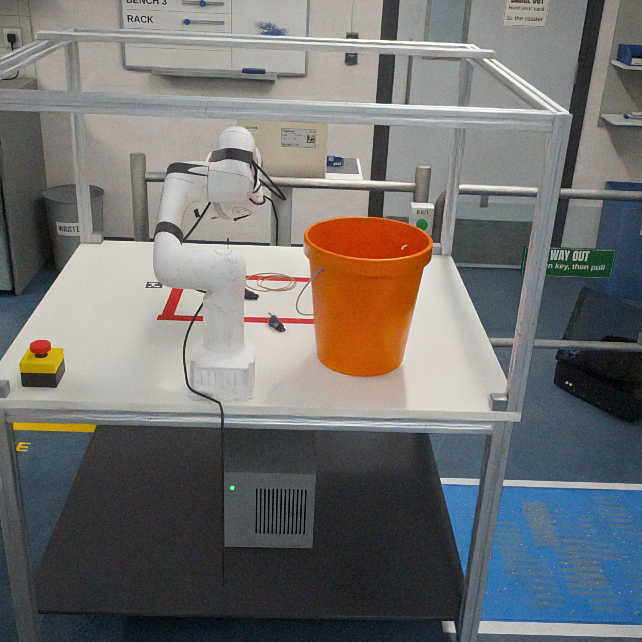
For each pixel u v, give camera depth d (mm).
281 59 4065
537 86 4137
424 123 1387
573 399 3318
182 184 1632
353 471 2426
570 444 3025
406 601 1968
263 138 2582
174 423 1641
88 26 4009
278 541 2107
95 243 2367
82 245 2348
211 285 1564
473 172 4323
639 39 4039
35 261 4197
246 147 1670
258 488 2035
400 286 1636
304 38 2139
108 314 1953
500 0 3964
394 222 1795
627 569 2431
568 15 3995
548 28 4020
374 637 2165
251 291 2064
